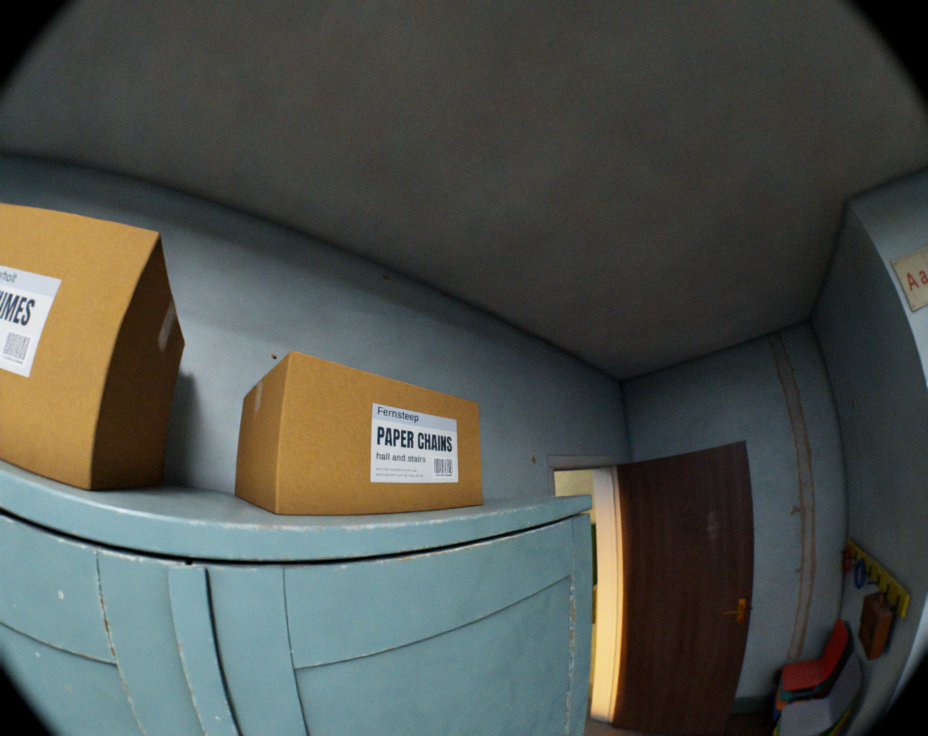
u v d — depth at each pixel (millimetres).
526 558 386
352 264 885
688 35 259
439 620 273
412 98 465
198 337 546
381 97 456
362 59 374
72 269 144
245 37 265
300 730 139
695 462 1471
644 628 1358
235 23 230
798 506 1067
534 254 932
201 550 160
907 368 296
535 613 377
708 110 399
